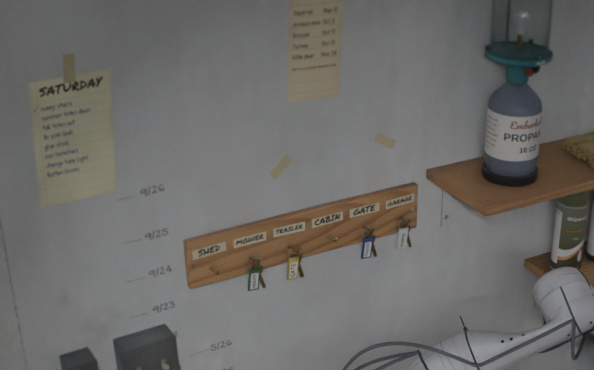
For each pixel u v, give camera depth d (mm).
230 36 1600
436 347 1785
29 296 1626
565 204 2093
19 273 1596
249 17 1601
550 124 2075
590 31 2009
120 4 1471
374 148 1867
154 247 1716
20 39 1410
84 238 1633
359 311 2041
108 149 1580
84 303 1691
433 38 1816
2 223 1538
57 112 1500
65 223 1601
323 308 1987
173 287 1776
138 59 1533
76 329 1706
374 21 1732
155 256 1725
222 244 1770
